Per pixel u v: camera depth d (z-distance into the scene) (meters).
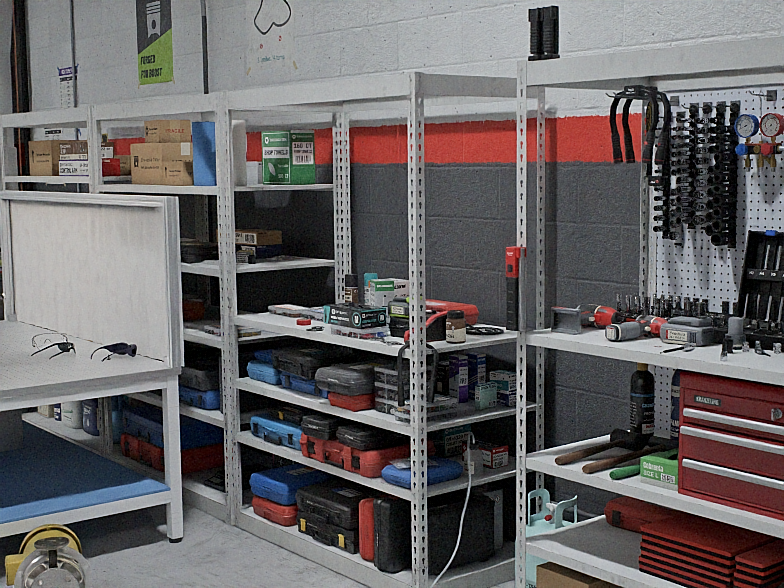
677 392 3.642
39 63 7.897
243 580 4.340
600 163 4.115
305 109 5.020
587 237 4.190
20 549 4.267
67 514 4.473
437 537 4.135
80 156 6.167
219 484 5.262
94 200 5.149
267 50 5.708
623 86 3.747
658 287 3.874
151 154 5.623
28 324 6.005
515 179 4.450
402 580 4.114
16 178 6.590
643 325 3.392
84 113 5.819
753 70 3.520
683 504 3.105
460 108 4.659
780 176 3.486
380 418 4.129
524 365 3.528
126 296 5.089
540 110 4.191
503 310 4.560
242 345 6.120
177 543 4.770
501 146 4.495
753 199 3.563
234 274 4.870
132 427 5.807
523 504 3.580
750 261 3.546
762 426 2.914
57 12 7.602
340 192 5.174
